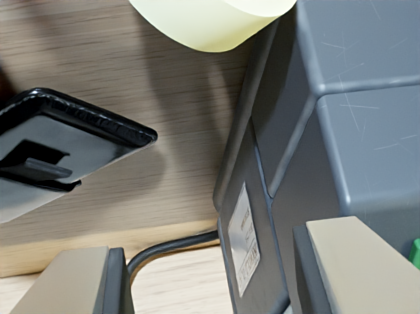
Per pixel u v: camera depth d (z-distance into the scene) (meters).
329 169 0.245
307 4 0.264
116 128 0.358
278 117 0.296
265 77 0.308
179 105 0.374
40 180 0.381
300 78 0.264
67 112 0.337
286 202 0.299
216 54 0.340
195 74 0.352
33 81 0.335
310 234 0.115
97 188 0.443
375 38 0.261
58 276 0.110
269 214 0.329
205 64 0.346
